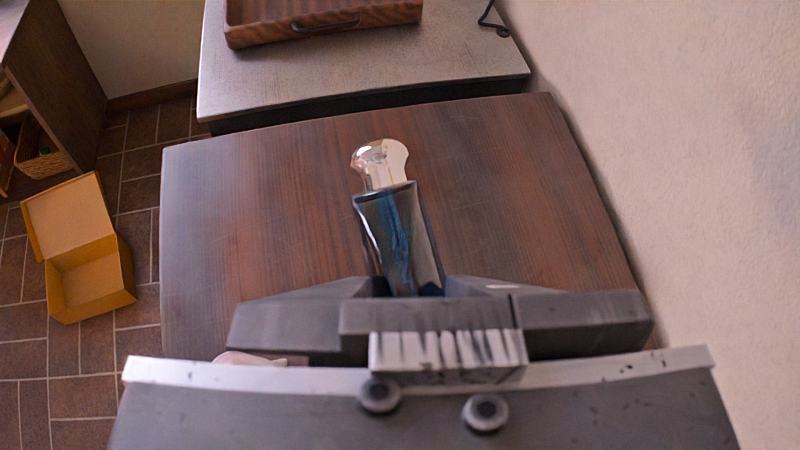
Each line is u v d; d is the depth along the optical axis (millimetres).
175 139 1615
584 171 532
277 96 594
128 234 1435
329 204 500
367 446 61
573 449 59
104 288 1342
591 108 532
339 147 534
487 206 506
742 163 312
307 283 459
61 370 1208
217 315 440
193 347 424
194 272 459
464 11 688
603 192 542
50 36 1120
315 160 525
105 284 1349
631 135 464
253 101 589
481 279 146
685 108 370
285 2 678
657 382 66
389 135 544
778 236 282
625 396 65
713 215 358
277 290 455
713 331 370
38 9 1033
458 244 484
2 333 1238
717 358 365
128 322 1300
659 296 455
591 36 494
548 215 503
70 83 1265
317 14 615
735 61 295
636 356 71
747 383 322
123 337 1277
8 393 1147
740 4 270
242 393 68
